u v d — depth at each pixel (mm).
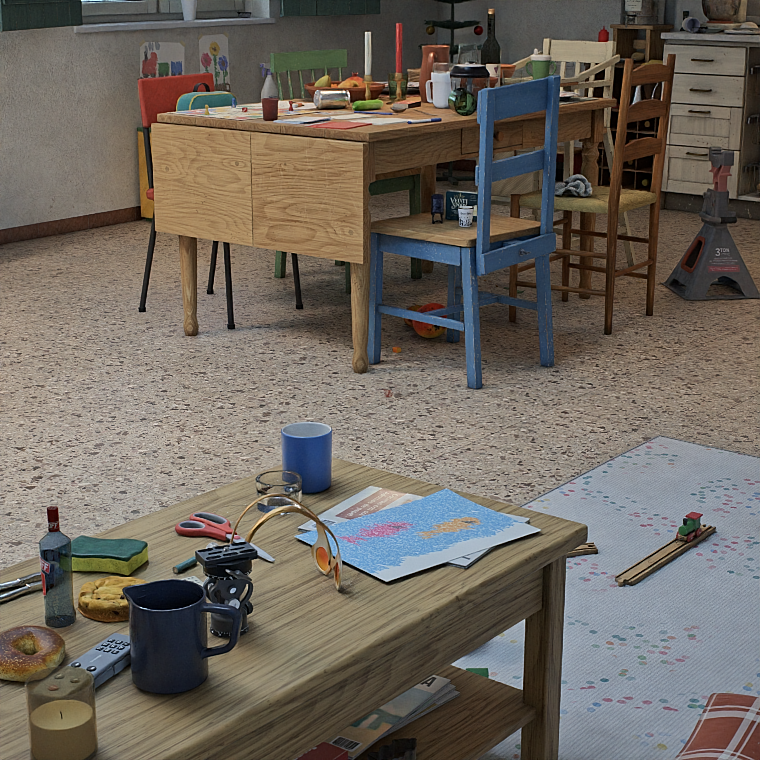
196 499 2292
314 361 4681
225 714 1633
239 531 2163
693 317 5270
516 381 4460
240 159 4582
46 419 4083
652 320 5224
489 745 2154
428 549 2083
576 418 4099
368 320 4511
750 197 7229
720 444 3879
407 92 5474
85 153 6904
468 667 2636
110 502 3456
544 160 4405
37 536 3250
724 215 5560
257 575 2007
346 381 4458
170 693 1670
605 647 2713
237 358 4715
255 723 1649
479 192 4220
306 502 2280
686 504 3431
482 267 4287
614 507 3412
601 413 4145
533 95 4286
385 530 2153
